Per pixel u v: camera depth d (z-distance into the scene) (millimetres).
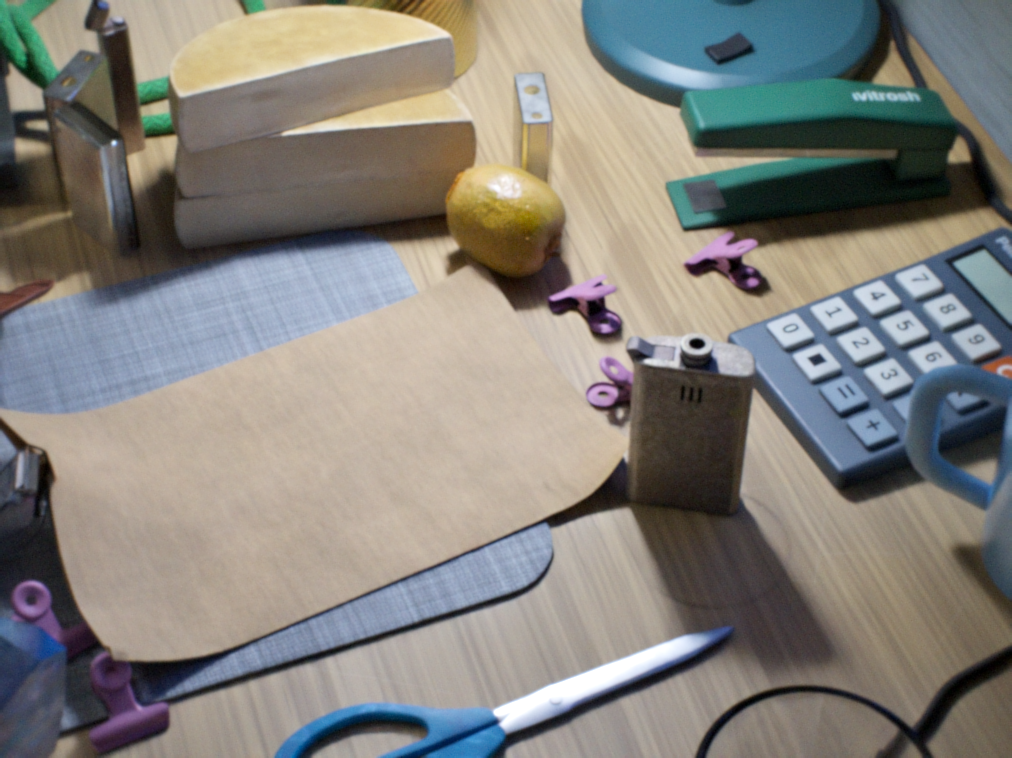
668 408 815
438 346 919
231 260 962
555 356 920
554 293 950
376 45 946
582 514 852
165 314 935
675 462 835
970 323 912
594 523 848
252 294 945
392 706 775
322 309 938
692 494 846
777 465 872
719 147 954
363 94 950
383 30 961
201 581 820
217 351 918
